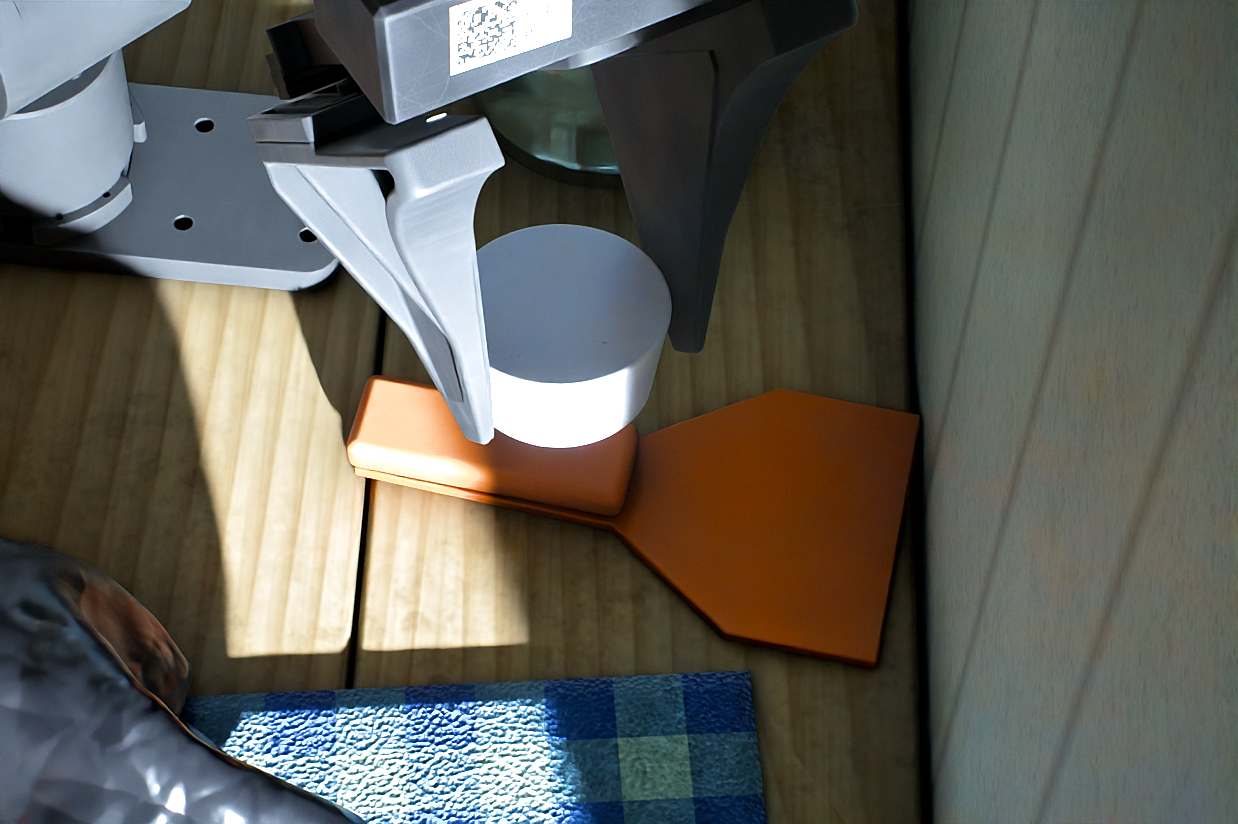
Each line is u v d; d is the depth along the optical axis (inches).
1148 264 22.39
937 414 35.17
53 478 35.81
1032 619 27.22
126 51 39.60
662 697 34.31
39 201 36.78
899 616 35.18
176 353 36.90
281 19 40.01
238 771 30.67
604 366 25.95
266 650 34.60
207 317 37.22
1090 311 24.86
